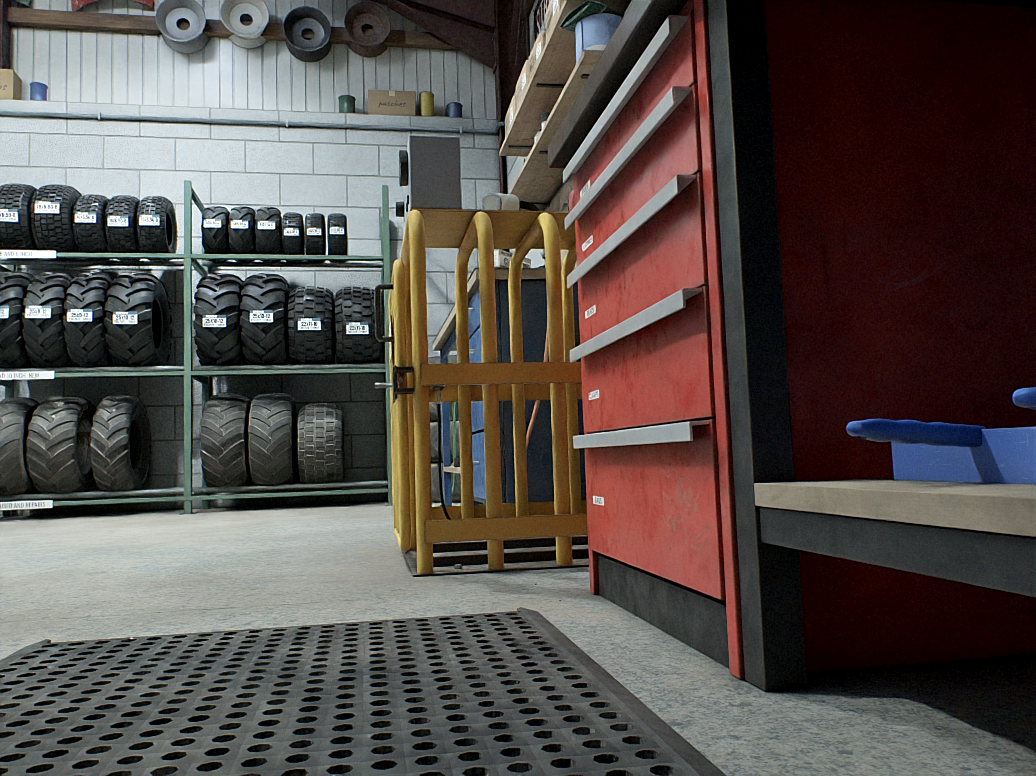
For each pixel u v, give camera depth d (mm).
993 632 1001
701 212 1014
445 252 5793
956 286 1034
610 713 802
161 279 5439
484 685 922
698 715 820
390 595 1619
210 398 4986
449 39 5934
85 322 4718
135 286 4840
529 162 3921
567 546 1933
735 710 832
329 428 4969
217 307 4855
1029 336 1046
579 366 1967
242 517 4266
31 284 4796
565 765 682
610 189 1376
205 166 5553
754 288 928
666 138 1120
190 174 5531
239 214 5091
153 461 5330
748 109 947
